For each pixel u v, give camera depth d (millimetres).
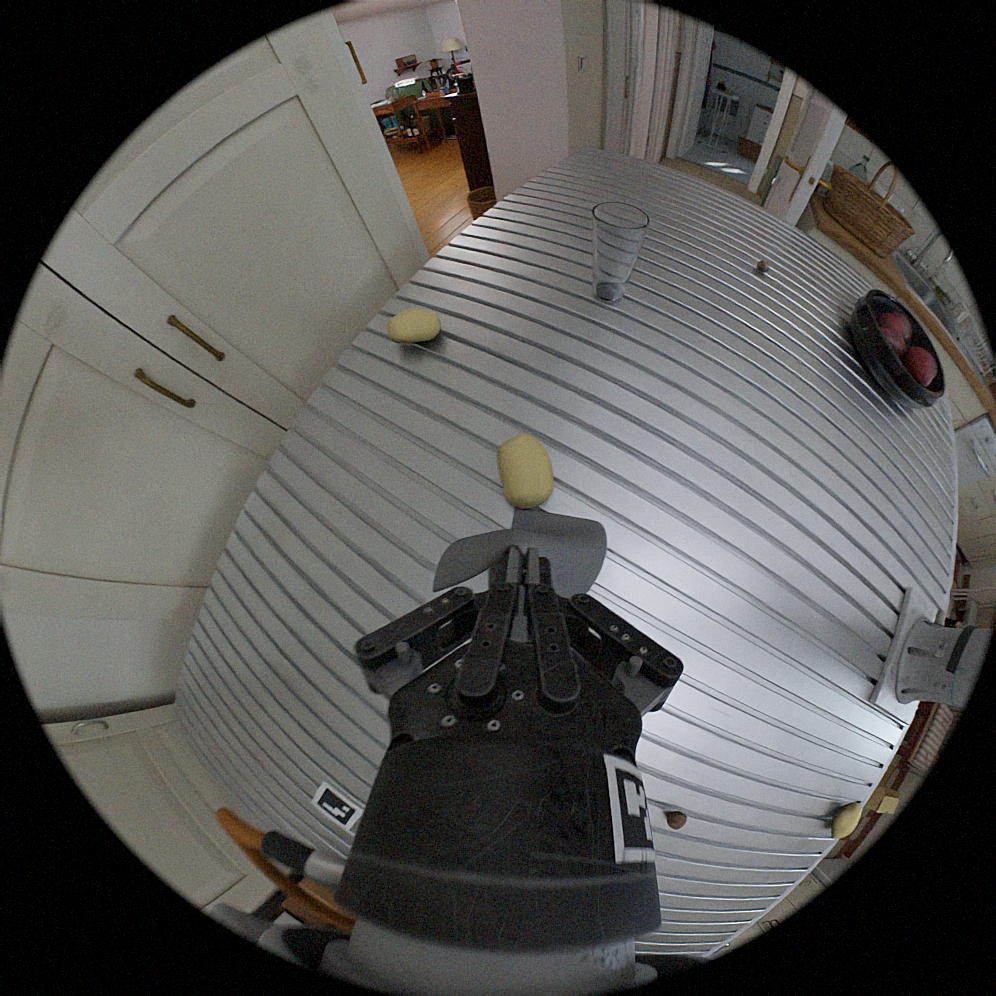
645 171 539
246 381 439
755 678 291
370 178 389
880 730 191
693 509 345
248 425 486
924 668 152
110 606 285
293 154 251
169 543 402
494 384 432
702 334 404
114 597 294
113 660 338
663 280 434
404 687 93
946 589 207
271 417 527
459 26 1570
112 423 238
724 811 233
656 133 1544
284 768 323
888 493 290
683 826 238
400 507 408
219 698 363
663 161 1913
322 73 158
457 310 462
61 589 181
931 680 129
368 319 619
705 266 432
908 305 412
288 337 472
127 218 117
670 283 430
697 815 246
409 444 414
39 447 126
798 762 235
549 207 516
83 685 237
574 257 464
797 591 302
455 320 457
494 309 453
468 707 85
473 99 908
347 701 343
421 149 2363
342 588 380
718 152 1991
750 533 327
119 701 340
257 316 394
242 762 329
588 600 133
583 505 365
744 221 461
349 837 283
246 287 346
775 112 761
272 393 503
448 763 51
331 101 214
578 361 414
